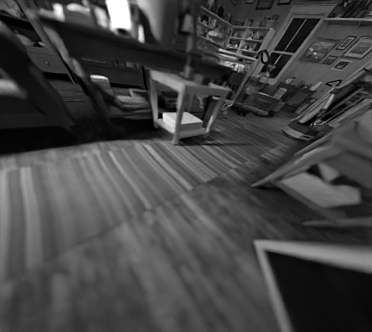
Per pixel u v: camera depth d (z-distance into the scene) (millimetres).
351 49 2750
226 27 4055
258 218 745
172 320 395
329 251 342
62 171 712
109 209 607
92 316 371
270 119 2711
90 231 524
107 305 391
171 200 718
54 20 505
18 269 407
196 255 540
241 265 546
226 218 702
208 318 413
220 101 954
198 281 477
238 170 1068
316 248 371
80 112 1269
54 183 649
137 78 2170
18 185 605
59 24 515
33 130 927
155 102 1039
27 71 535
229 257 560
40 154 775
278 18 3312
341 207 712
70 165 754
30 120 685
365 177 468
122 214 602
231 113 2431
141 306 403
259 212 780
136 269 468
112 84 2275
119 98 1091
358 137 512
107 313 380
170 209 675
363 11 2357
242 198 839
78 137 939
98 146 939
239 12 3832
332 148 487
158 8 643
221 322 412
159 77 790
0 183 596
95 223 550
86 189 660
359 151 422
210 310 427
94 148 913
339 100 1588
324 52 3035
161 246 539
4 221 492
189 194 775
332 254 335
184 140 1260
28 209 539
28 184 619
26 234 476
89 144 935
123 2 594
